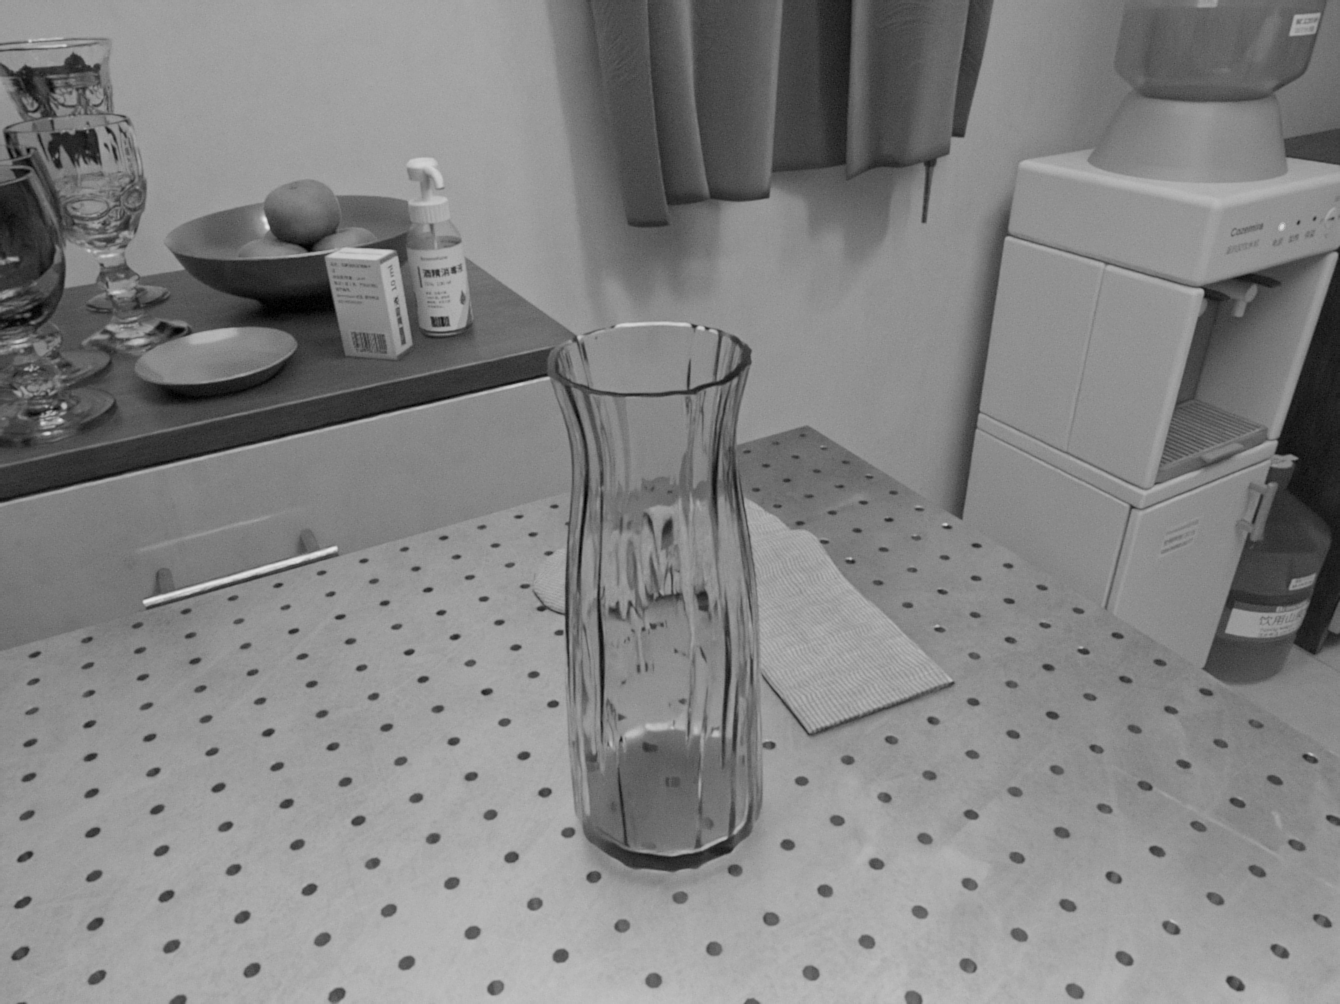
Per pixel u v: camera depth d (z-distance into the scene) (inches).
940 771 16.68
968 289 59.99
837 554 22.66
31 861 15.59
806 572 21.52
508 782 16.76
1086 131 59.08
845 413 59.41
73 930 14.45
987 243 59.07
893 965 13.56
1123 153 50.33
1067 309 54.11
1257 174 48.10
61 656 20.19
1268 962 13.43
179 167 36.45
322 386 26.68
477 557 23.01
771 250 51.42
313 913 14.58
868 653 19.28
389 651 20.01
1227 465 56.02
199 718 18.41
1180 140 48.27
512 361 28.46
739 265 50.83
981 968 13.48
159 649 20.30
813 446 27.53
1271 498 57.47
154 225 36.87
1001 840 15.38
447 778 16.88
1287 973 13.28
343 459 27.20
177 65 35.04
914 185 54.29
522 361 28.62
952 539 23.08
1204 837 15.31
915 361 60.45
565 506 24.99
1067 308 54.09
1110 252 50.73
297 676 19.40
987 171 56.53
